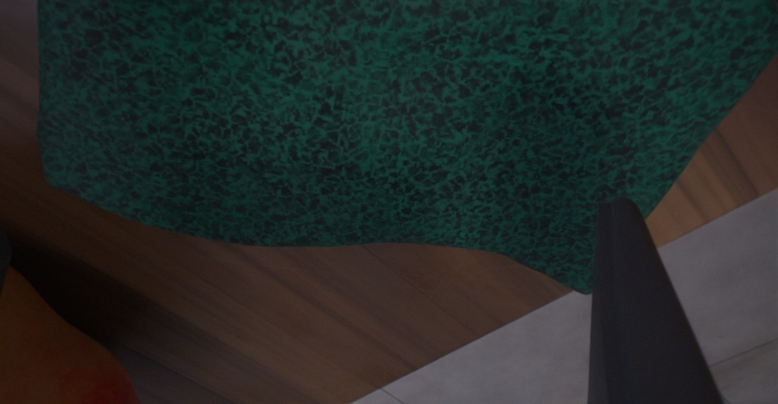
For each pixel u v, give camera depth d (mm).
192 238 155
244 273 163
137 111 101
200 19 90
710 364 1438
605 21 90
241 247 157
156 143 104
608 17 90
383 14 90
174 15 90
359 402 1541
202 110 101
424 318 175
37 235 154
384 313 173
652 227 152
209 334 180
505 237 118
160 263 160
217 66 95
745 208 1126
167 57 94
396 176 109
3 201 147
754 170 141
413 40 93
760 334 1366
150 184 110
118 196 112
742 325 1345
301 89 98
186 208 114
